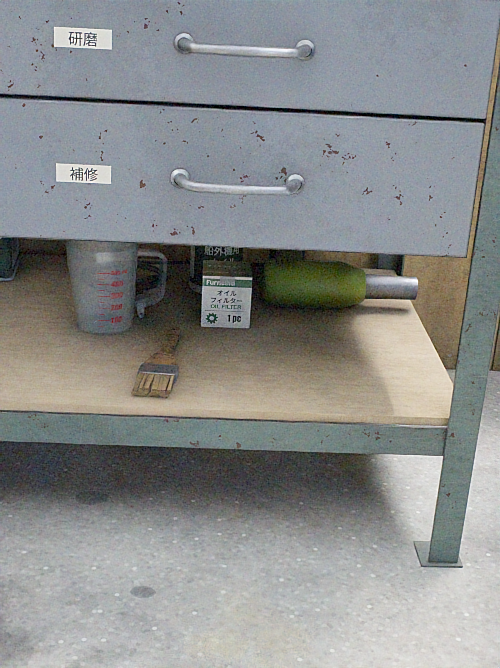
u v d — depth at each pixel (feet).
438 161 3.598
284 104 3.503
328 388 4.221
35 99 3.477
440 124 3.547
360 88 3.490
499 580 4.180
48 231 3.650
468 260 5.951
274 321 4.912
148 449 5.058
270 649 3.696
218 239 3.683
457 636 3.825
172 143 3.542
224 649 3.681
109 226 3.651
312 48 3.420
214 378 4.249
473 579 4.176
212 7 3.370
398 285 5.058
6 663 3.543
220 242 3.688
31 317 4.778
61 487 4.671
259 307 5.083
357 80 3.479
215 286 4.714
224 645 3.702
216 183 3.471
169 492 4.685
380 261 5.791
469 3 3.392
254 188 3.467
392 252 3.725
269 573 4.137
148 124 3.514
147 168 3.573
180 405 3.991
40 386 4.079
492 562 4.300
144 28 3.389
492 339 3.866
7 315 4.785
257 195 3.624
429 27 3.418
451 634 3.834
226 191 3.464
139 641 3.695
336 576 4.143
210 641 3.719
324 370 4.393
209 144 3.548
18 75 3.435
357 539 4.408
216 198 3.624
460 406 3.972
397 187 3.630
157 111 3.498
